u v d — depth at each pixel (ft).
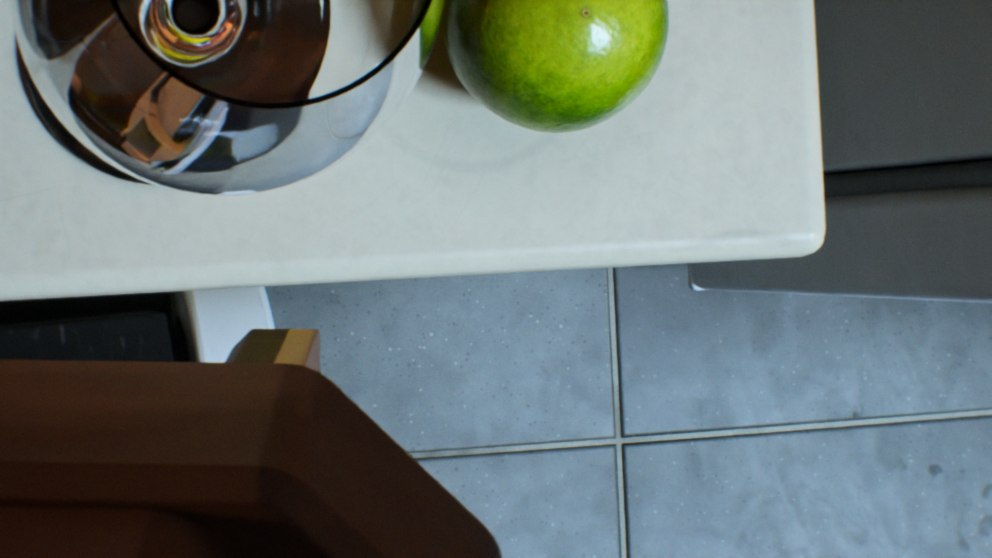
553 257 2.068
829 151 4.245
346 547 0.549
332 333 5.129
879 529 5.416
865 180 4.165
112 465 0.547
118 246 1.980
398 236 2.034
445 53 2.042
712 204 2.097
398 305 5.161
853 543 5.401
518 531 5.224
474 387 5.200
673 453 5.303
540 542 5.235
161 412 0.579
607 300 5.267
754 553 5.348
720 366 5.327
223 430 0.568
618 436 5.282
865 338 5.405
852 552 5.401
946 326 5.450
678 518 5.307
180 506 0.543
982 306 5.470
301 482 0.547
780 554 5.362
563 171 2.066
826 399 5.384
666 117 2.087
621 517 5.284
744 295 5.339
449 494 0.624
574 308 5.250
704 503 5.320
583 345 5.255
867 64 4.045
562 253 2.069
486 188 2.051
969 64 3.635
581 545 5.256
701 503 5.319
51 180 1.967
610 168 2.076
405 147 2.035
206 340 4.475
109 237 1.978
